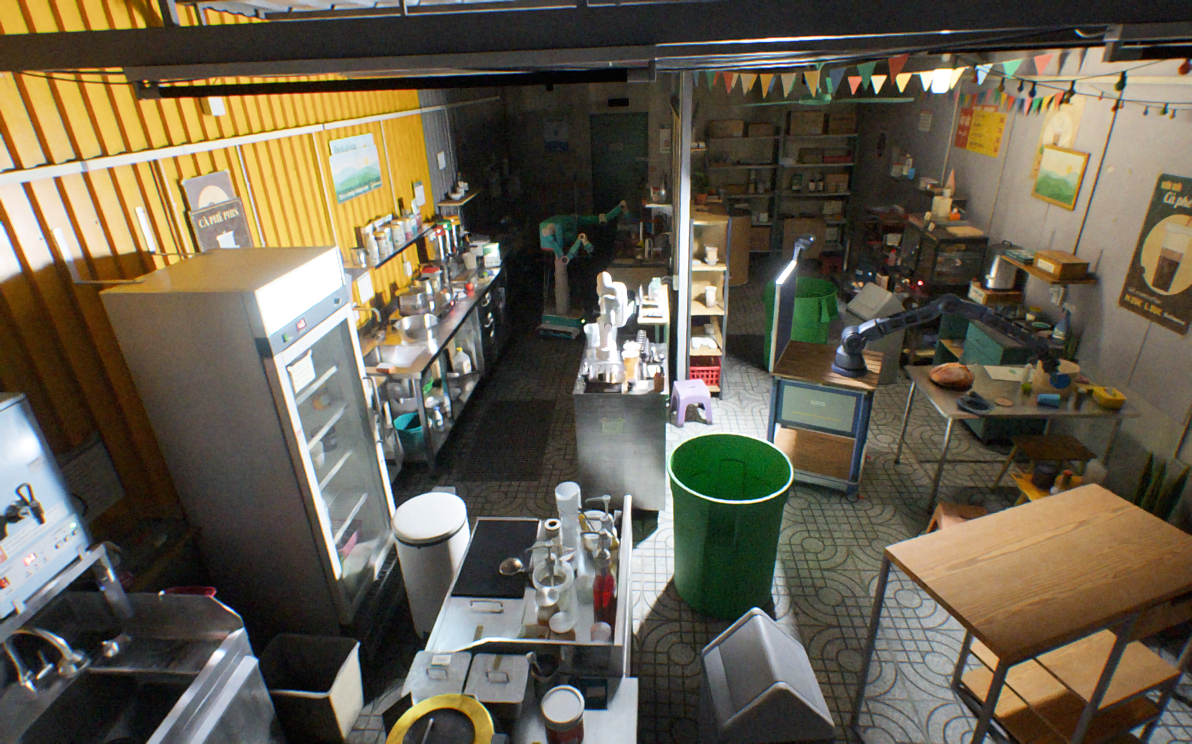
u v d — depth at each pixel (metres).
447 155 6.659
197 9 2.838
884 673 2.890
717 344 5.325
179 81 1.517
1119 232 3.827
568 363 6.129
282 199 3.671
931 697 2.772
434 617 3.023
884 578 2.285
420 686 1.834
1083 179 4.148
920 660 2.946
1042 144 4.583
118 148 2.564
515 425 5.060
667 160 9.226
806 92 8.713
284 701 2.534
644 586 3.430
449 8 3.444
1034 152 4.681
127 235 2.607
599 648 1.914
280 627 2.895
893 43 2.688
